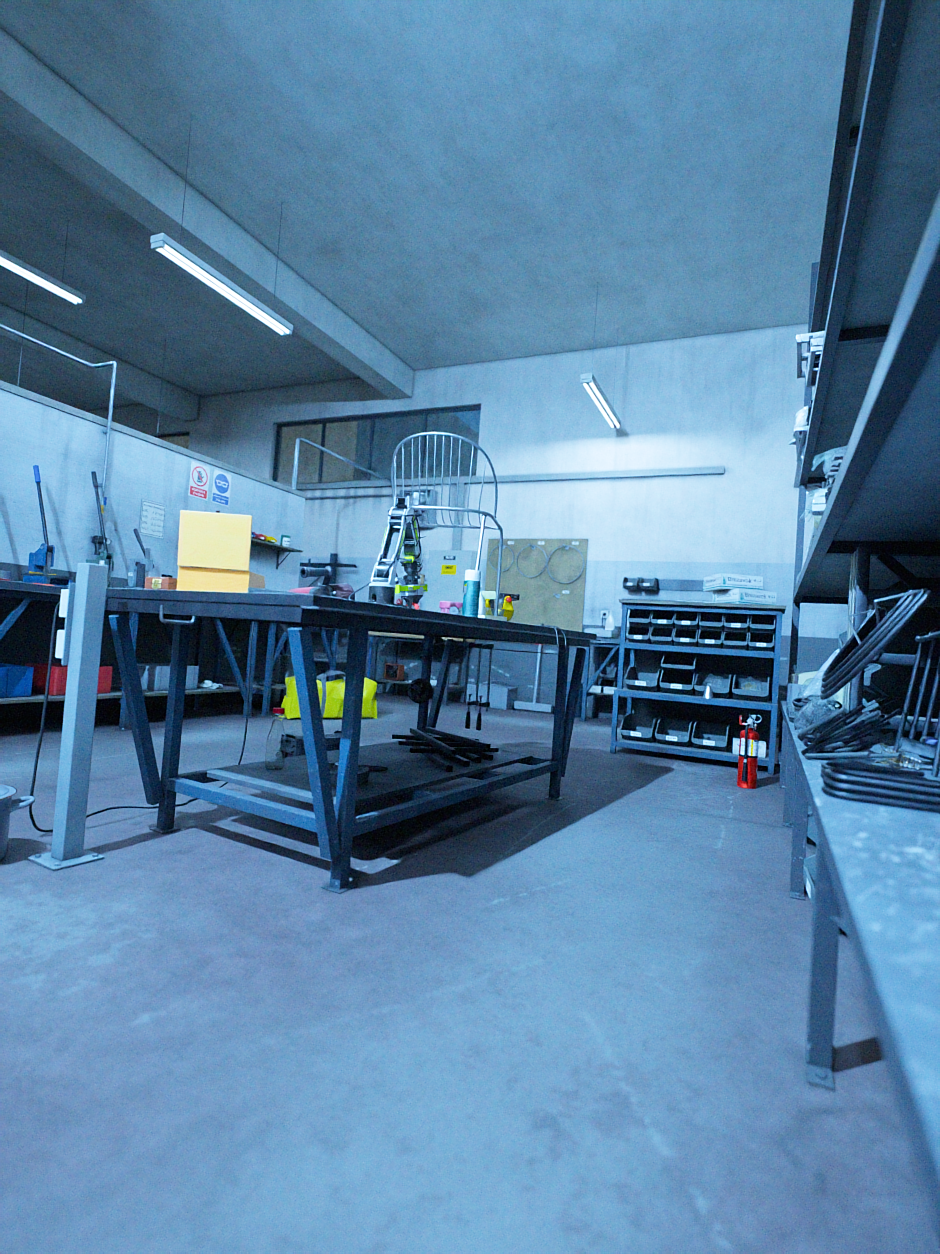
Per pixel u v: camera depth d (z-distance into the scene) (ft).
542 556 24.458
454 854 7.187
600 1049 3.850
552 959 4.922
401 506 8.374
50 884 5.630
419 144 14.791
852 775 4.552
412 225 17.710
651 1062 3.762
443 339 24.281
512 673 24.742
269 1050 3.625
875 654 5.673
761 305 20.432
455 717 20.171
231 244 18.034
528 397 25.132
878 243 6.963
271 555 20.485
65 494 14.456
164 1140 2.945
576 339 23.537
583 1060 3.735
